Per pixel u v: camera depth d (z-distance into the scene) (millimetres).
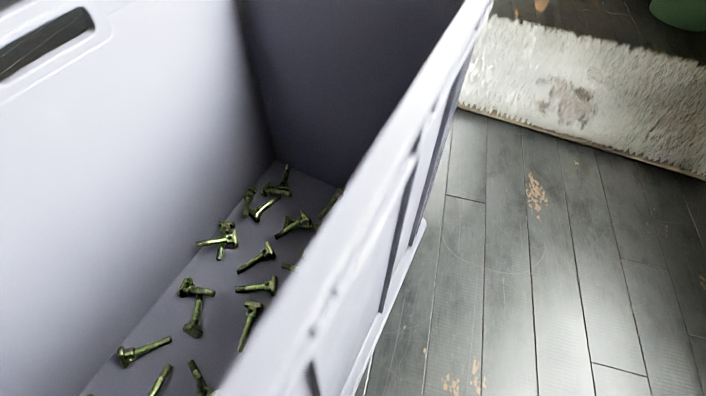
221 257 589
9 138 310
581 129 771
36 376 403
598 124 776
